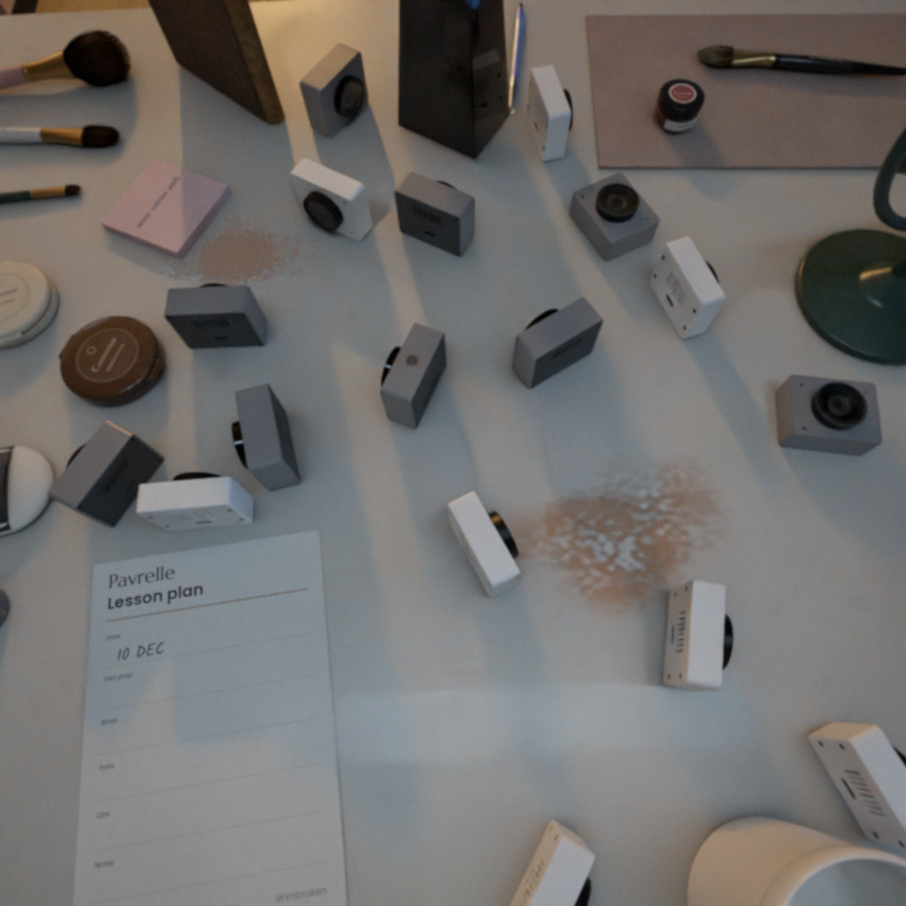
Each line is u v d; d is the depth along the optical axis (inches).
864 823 13.24
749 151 20.51
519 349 16.43
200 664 14.95
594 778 13.92
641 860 13.33
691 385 17.50
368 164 20.75
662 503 16.25
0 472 16.17
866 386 16.44
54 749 14.33
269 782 13.99
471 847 13.47
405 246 19.47
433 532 16.07
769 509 16.14
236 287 16.82
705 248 19.24
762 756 14.02
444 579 15.61
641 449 16.81
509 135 21.12
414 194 17.91
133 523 16.30
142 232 19.41
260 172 20.70
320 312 18.62
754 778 13.86
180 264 19.36
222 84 21.50
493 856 13.40
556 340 16.03
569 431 17.05
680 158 20.45
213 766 14.13
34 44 23.22
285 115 21.64
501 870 13.31
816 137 20.68
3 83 21.79
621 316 18.38
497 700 14.55
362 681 14.76
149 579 15.73
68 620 15.40
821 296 18.07
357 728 14.38
